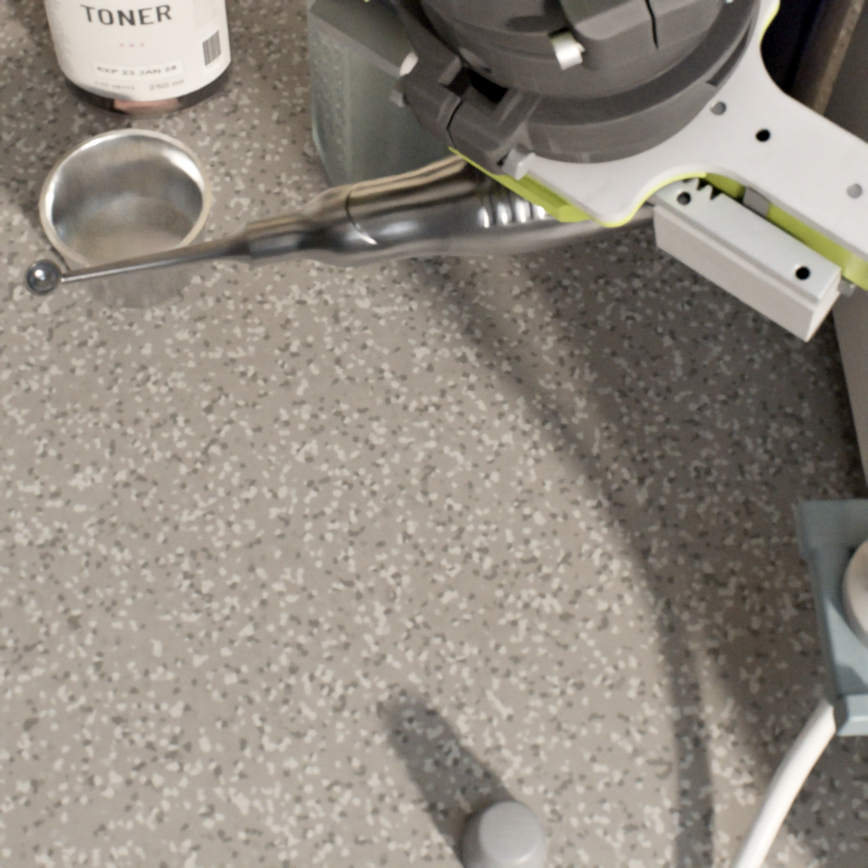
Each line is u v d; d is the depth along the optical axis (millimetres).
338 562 549
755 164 316
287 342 596
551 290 609
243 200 631
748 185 319
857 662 393
